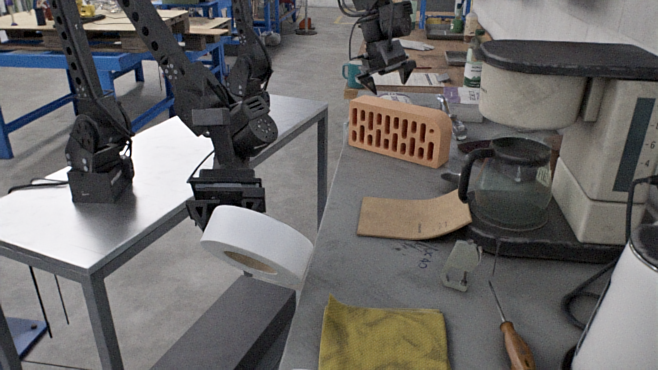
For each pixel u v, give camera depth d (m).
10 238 0.898
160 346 1.922
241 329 1.649
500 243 0.797
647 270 0.493
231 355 1.546
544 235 0.863
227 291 1.824
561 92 0.758
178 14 3.671
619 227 0.816
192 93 0.787
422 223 0.961
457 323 0.726
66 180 1.096
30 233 0.913
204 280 2.292
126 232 0.919
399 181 1.142
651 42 0.980
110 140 0.970
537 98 0.764
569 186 0.897
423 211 1.003
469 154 0.865
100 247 0.874
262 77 1.481
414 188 1.111
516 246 0.858
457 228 0.900
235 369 1.508
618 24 1.135
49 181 1.106
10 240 0.892
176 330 2.001
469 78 1.653
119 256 0.886
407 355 0.660
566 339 0.696
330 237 0.931
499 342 0.692
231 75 1.448
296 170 3.359
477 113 1.491
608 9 1.194
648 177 0.705
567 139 0.923
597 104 0.783
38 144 3.759
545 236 0.861
